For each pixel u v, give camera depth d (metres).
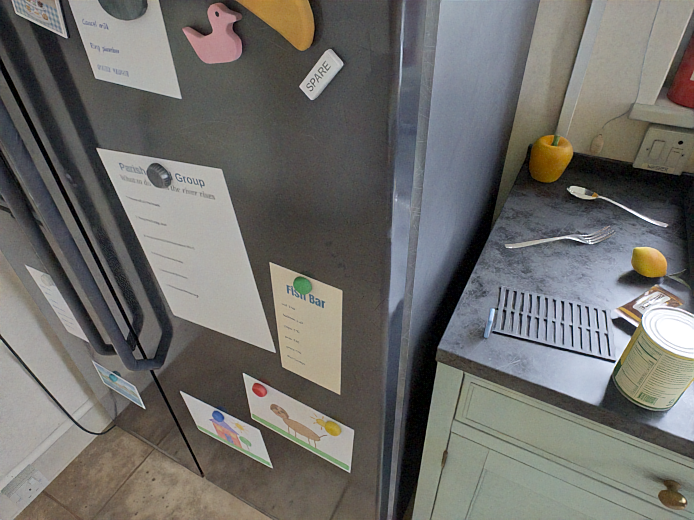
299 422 0.762
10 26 0.514
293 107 0.393
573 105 0.938
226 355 0.747
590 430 0.605
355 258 0.466
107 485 1.384
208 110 0.444
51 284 0.931
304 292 0.525
